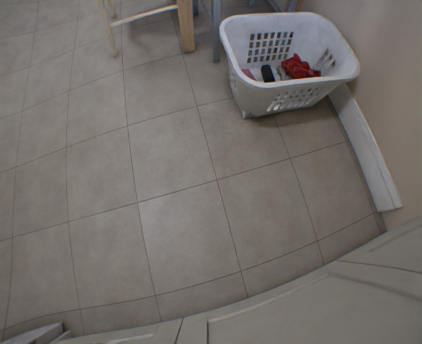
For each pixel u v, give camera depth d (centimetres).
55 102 89.8
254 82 59.3
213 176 78.0
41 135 84.3
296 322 31.5
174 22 104.6
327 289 39.3
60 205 74.6
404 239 45.8
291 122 84.9
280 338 28.4
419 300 24.2
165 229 72.4
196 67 93.6
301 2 80.9
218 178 77.8
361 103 72.1
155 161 79.8
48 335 53.5
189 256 69.7
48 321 61.5
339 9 67.7
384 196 68.4
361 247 53.8
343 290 35.3
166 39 100.1
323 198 75.3
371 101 66.8
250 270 68.2
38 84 94.1
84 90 91.2
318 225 72.3
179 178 77.8
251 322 38.1
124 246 70.5
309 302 37.1
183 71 93.0
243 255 69.7
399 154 60.0
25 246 69.3
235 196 75.8
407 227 51.5
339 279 41.4
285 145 81.7
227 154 80.6
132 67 94.5
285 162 79.6
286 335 28.6
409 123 54.4
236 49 81.5
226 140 82.3
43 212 73.6
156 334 42.2
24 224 72.0
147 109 86.9
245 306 46.5
